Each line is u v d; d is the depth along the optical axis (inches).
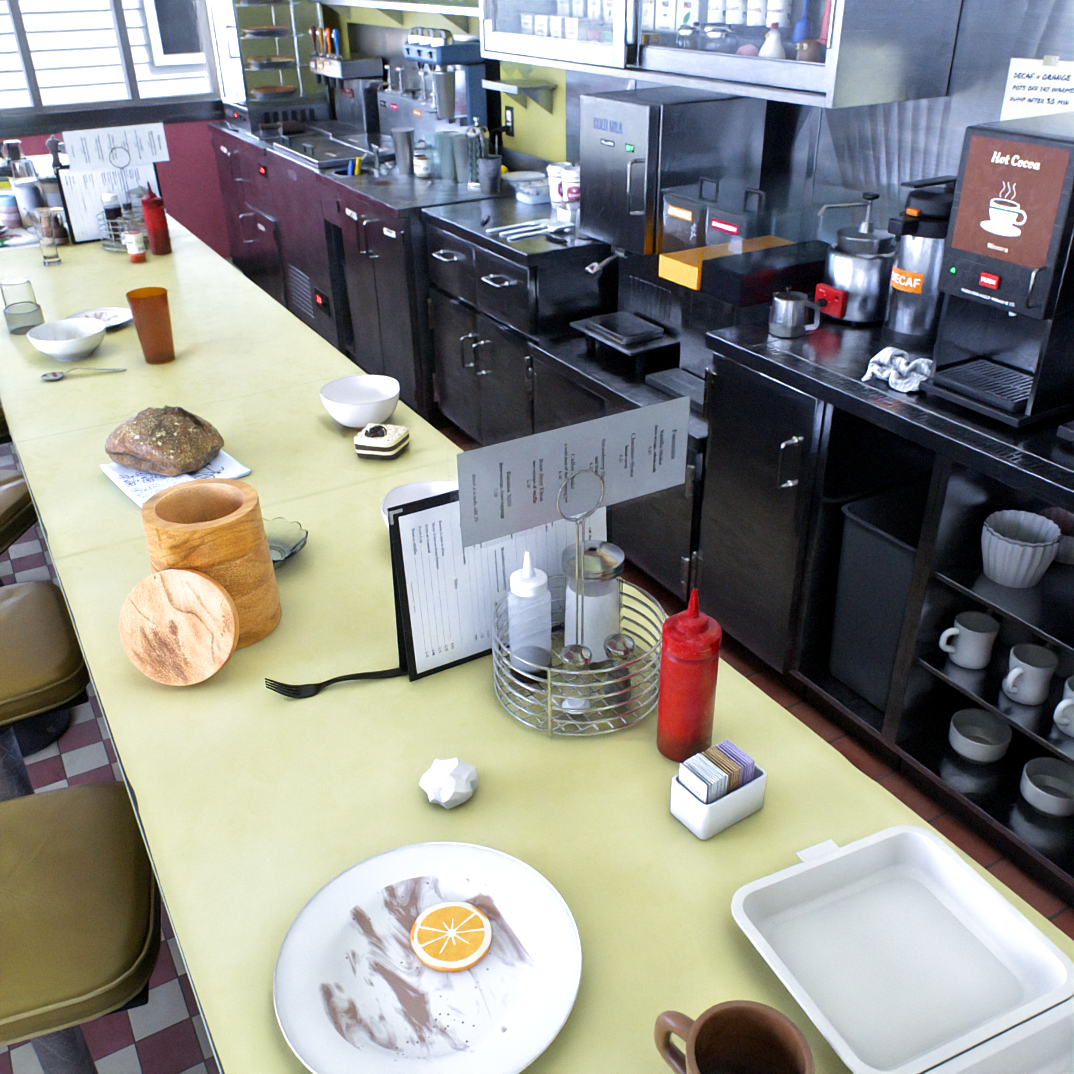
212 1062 71.86
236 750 44.90
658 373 116.52
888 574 90.19
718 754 40.29
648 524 116.07
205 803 42.12
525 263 124.71
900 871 38.22
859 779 42.71
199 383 83.73
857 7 86.77
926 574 83.61
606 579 46.56
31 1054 72.61
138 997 50.18
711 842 39.83
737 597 105.20
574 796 42.12
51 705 68.74
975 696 83.26
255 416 77.52
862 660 96.48
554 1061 32.08
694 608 40.86
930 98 97.72
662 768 43.47
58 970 48.27
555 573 50.88
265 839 40.34
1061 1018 31.39
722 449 100.86
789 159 115.55
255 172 206.73
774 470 94.84
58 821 56.44
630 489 44.94
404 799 42.13
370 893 36.96
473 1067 31.05
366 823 41.00
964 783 87.88
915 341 93.42
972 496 81.72
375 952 35.27
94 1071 60.34
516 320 131.39
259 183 206.31
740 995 33.99
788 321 94.90
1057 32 85.56
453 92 165.48
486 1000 33.58
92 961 48.71
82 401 80.73
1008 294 73.66
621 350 119.93
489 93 169.98
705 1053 29.68
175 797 42.44
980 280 75.04
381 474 68.51
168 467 66.48
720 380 98.29
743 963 35.06
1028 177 69.96
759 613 102.64
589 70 119.60
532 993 33.32
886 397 82.92
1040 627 76.44
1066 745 77.92
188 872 38.95
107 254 120.89
